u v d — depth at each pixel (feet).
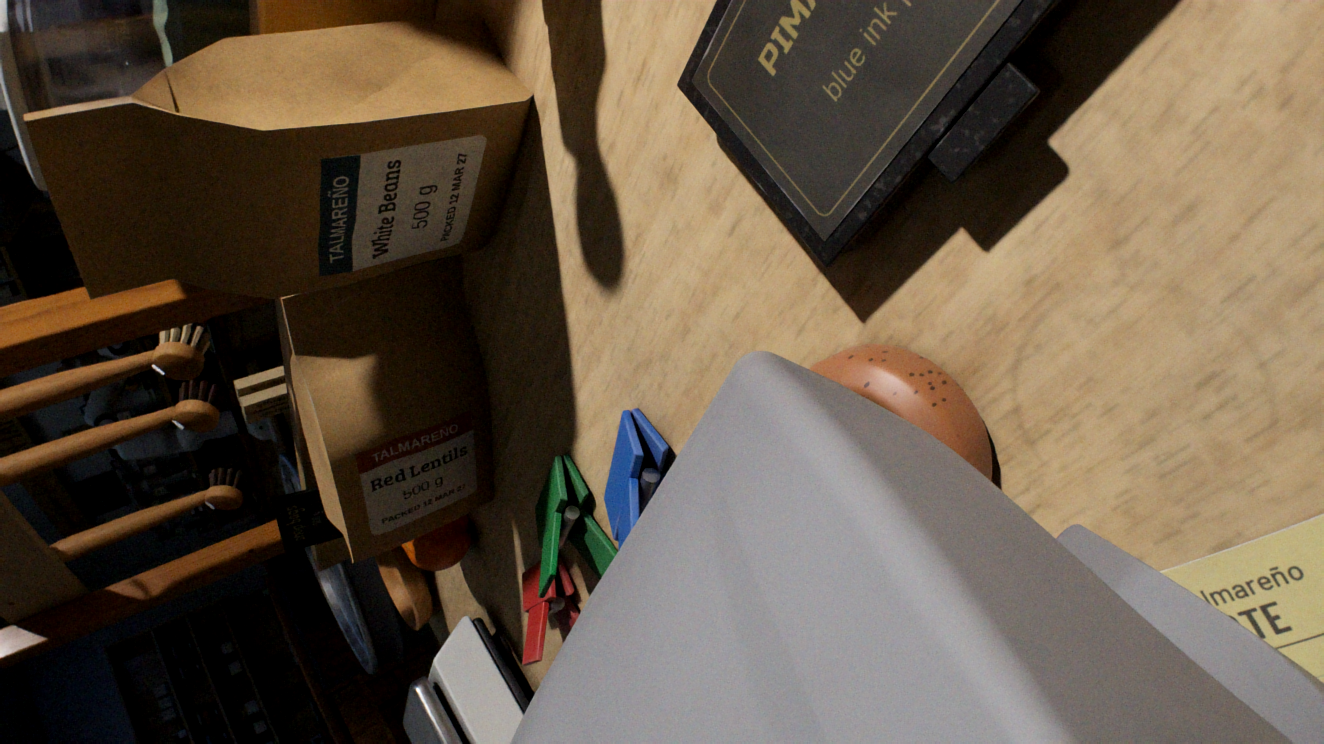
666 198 0.841
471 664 1.826
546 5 0.908
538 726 0.283
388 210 0.997
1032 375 0.555
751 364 0.285
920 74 0.499
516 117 0.997
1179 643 0.267
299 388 1.346
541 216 1.084
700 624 0.188
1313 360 0.394
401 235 1.066
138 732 14.421
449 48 0.989
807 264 0.703
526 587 1.546
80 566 15.284
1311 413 0.402
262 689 16.203
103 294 0.937
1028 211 0.518
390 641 5.364
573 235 1.029
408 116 0.881
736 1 0.606
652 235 0.883
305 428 1.419
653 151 0.833
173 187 0.835
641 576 0.250
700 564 0.203
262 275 0.988
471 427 1.478
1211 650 0.253
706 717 0.168
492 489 1.633
